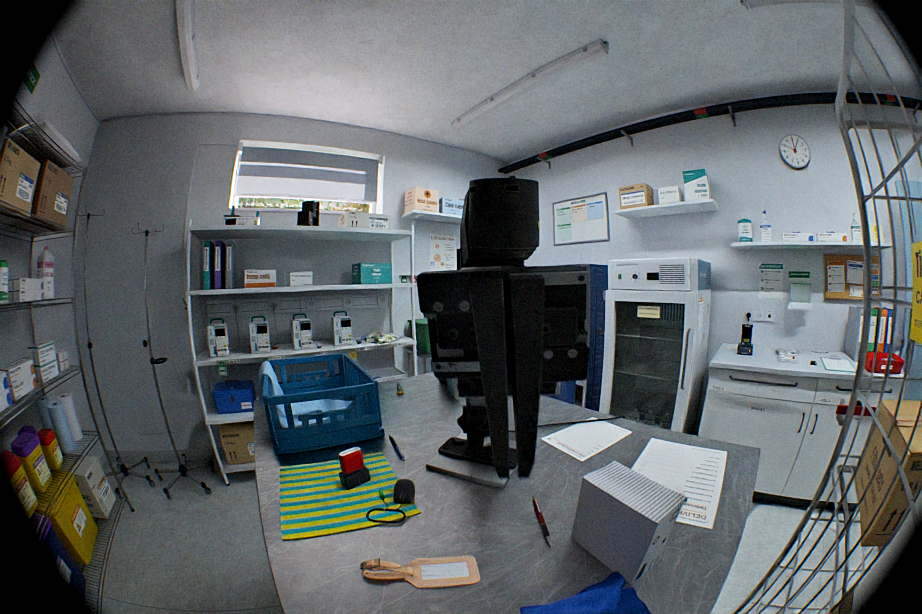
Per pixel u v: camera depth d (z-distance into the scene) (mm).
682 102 1719
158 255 1408
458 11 1114
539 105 2116
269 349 1717
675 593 205
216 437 1660
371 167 2520
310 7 903
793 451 895
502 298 159
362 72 1584
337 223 2315
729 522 296
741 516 296
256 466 515
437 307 176
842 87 152
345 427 687
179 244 1518
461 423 661
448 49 1443
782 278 1393
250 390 1620
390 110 2141
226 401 1508
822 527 494
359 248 2445
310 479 511
